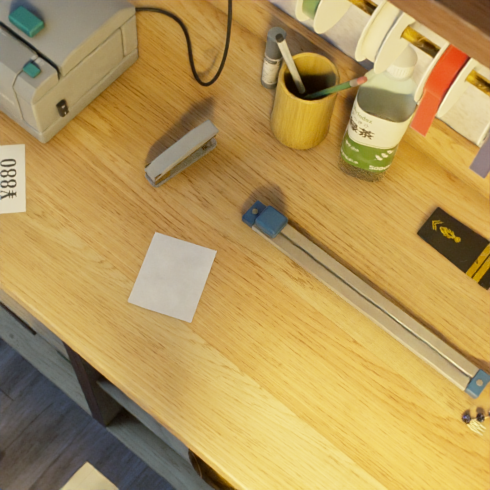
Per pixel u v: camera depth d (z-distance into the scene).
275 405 0.949
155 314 0.982
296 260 1.014
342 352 0.979
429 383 0.972
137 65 1.117
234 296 0.998
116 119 1.082
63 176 1.045
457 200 1.069
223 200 1.047
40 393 1.840
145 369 0.956
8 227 1.013
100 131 1.074
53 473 1.775
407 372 0.975
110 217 1.027
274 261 1.019
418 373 0.976
